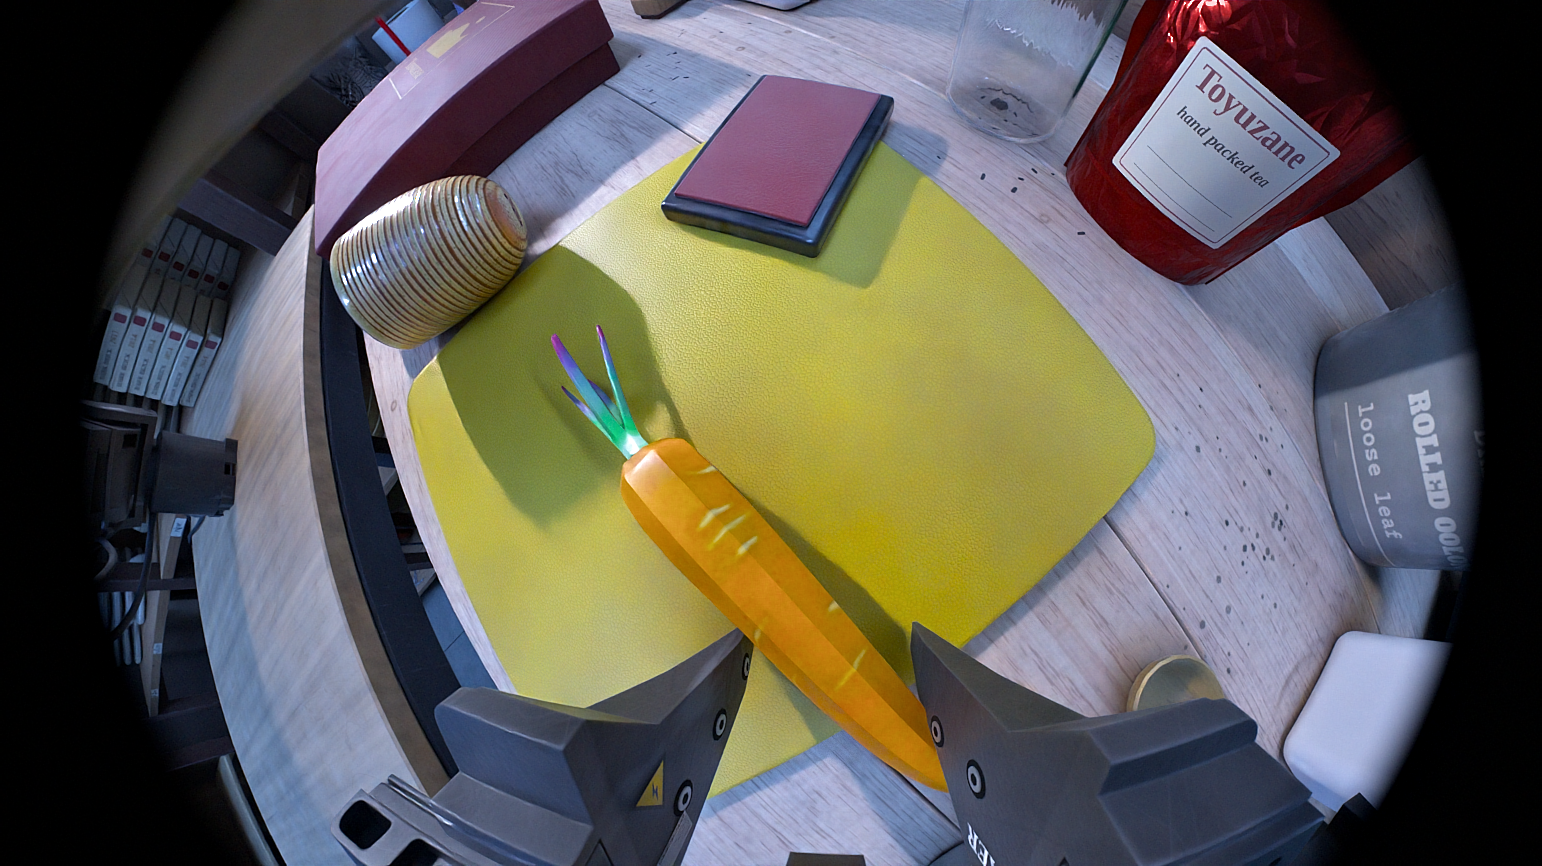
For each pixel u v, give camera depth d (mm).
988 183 141
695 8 199
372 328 113
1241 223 80
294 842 86
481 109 146
